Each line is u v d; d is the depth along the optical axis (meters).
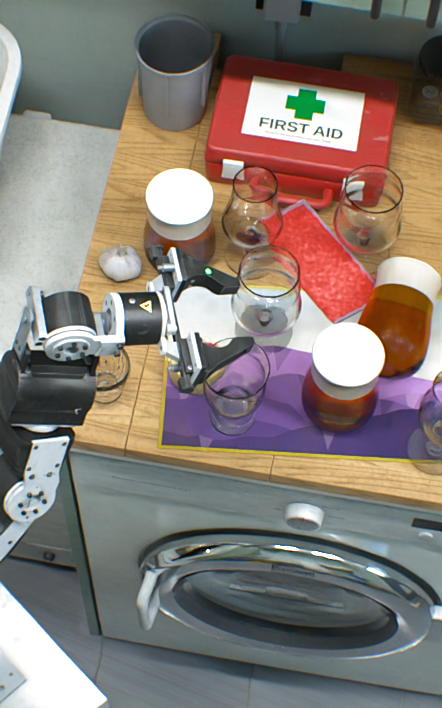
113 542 2.284
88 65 2.396
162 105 2.107
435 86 2.221
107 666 2.769
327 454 1.912
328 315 2.009
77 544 2.342
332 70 2.124
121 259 2.002
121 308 1.443
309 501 1.982
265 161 2.049
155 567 2.240
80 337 1.418
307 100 2.093
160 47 2.132
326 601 2.472
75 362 1.475
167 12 2.243
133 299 1.451
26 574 2.856
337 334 1.818
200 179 1.931
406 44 2.209
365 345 1.811
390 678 2.694
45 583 2.848
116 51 2.350
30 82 2.464
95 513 2.183
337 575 2.113
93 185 2.284
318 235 2.064
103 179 2.290
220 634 2.470
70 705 2.258
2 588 2.350
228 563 2.141
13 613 2.330
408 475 1.902
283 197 2.069
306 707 2.740
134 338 1.455
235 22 2.236
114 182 2.117
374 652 2.405
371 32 2.199
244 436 1.922
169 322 1.461
